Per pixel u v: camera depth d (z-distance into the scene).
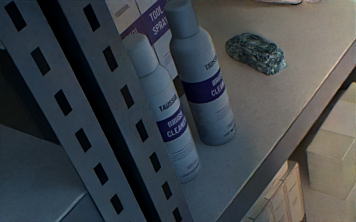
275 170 0.622
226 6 0.863
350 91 1.029
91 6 0.363
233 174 0.603
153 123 0.446
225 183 0.599
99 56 0.384
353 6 0.711
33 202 0.447
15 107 0.861
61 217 0.422
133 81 0.414
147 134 0.445
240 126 0.650
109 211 0.448
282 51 0.673
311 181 1.037
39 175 0.469
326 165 0.969
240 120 0.658
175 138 0.580
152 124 0.445
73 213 0.425
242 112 0.666
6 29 0.328
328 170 0.975
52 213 0.427
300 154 1.135
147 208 0.501
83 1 0.357
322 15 0.729
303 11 0.757
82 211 0.431
